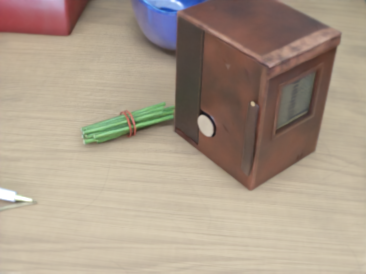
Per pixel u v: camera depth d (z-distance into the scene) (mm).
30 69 756
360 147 651
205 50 559
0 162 615
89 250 527
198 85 591
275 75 508
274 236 546
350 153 642
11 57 778
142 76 748
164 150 638
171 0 878
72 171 608
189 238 542
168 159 627
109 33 832
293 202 581
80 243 533
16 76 742
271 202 581
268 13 571
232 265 519
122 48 801
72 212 563
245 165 570
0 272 505
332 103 715
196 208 572
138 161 623
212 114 591
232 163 597
